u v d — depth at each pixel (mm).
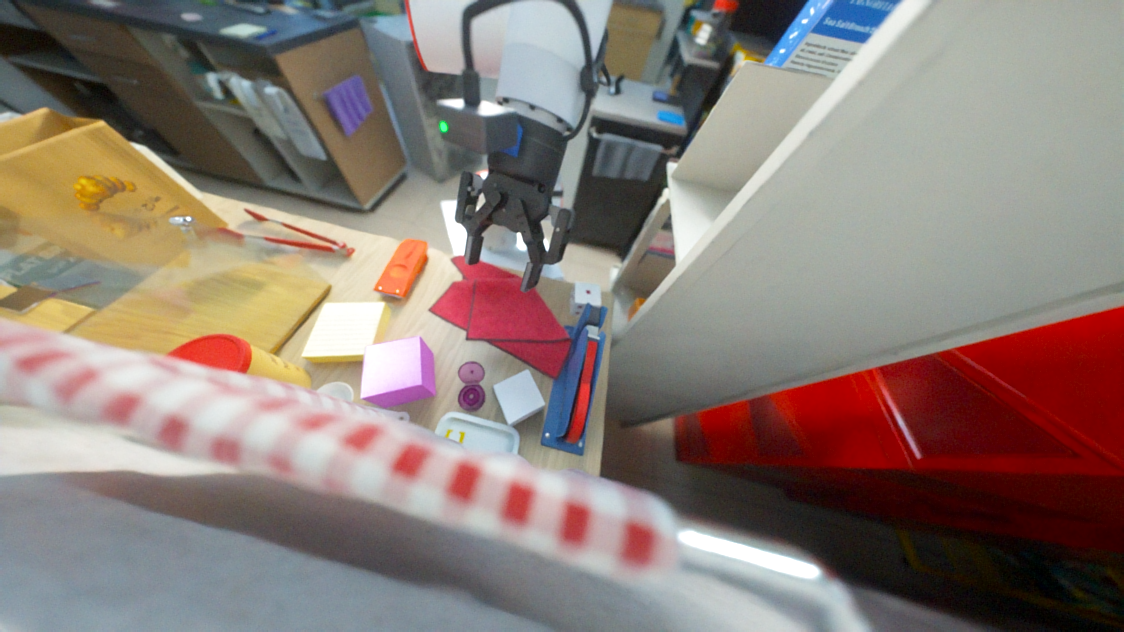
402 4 3344
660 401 770
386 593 132
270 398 102
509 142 189
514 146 209
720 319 380
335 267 518
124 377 94
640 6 2641
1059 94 144
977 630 468
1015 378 390
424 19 243
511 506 85
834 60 277
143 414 88
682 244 358
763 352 427
